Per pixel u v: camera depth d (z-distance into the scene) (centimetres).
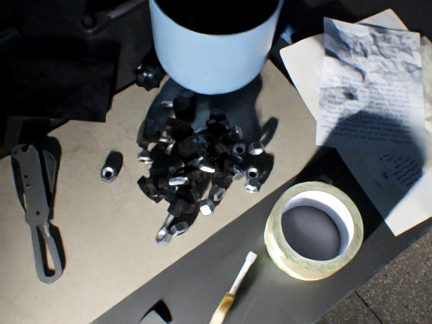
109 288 61.9
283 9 80.5
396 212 68.4
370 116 73.6
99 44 75.8
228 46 59.4
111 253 63.6
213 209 65.8
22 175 65.2
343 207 63.0
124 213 65.6
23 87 70.7
